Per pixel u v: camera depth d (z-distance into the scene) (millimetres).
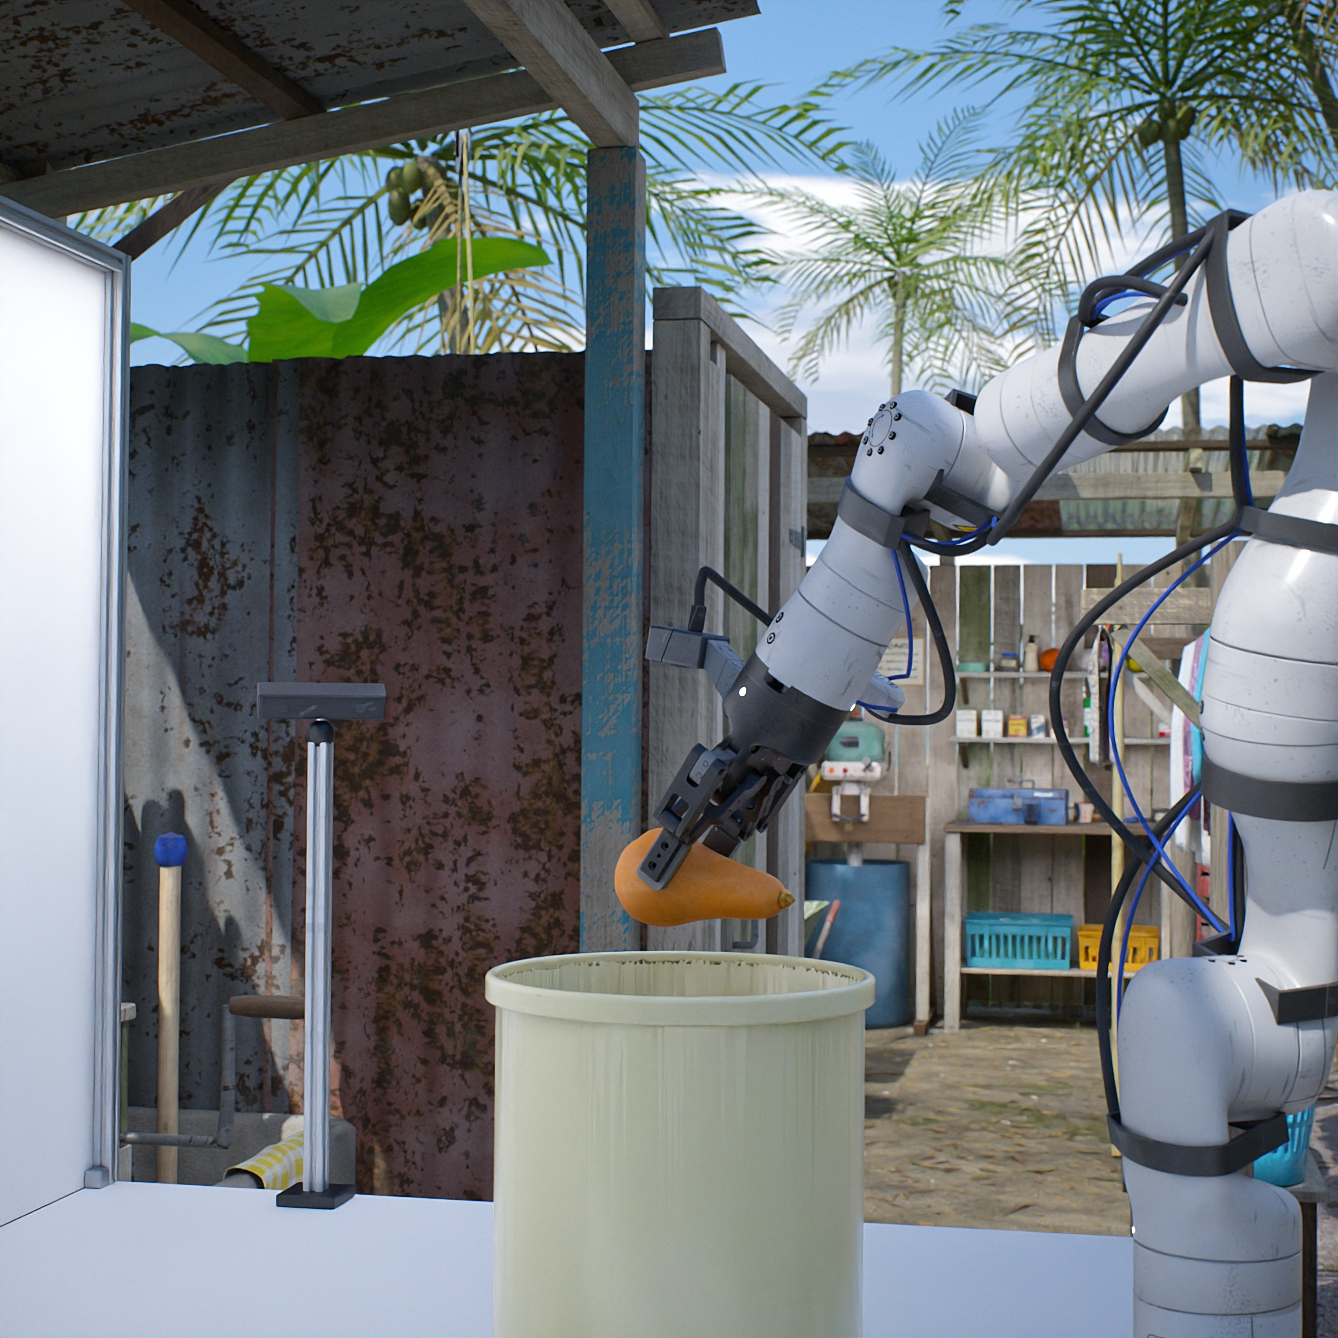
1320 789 1143
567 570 3399
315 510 3477
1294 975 1196
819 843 10102
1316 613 1126
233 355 9729
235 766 3489
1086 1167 6610
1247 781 1156
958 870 9437
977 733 9966
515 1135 1375
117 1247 1922
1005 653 9818
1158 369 1177
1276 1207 1173
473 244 9202
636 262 3296
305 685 2114
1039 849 9896
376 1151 3438
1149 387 1189
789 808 4286
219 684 3513
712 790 1383
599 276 3295
